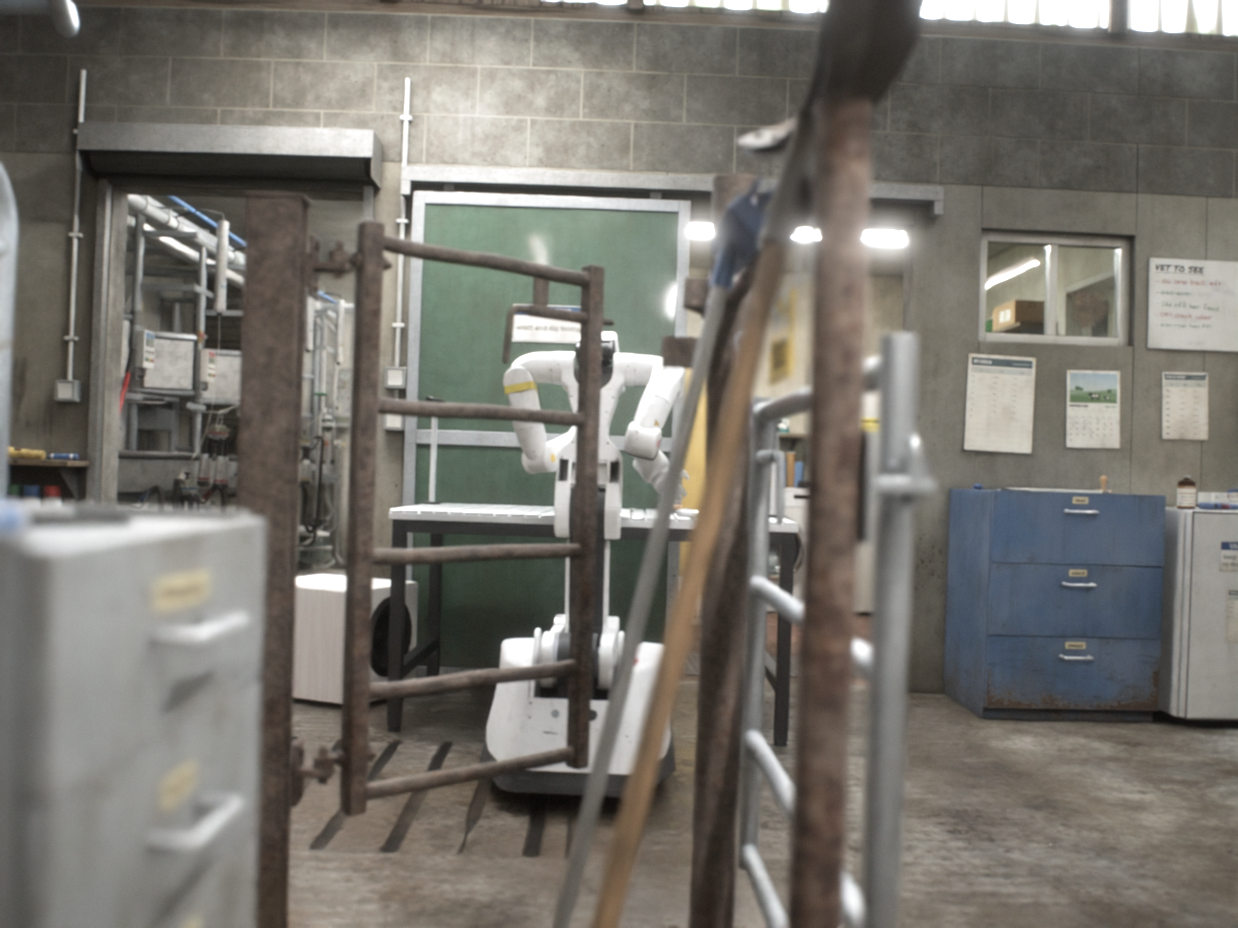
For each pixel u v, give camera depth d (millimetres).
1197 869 2509
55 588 698
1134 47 4589
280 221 1922
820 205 1106
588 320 2419
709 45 4550
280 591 1920
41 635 692
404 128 4500
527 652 3132
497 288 4477
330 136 4320
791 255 7178
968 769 3364
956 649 4413
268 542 1920
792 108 4556
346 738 2046
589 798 1643
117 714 797
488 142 4531
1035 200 4578
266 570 1919
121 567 797
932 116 4568
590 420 2420
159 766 878
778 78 4558
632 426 3052
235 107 4512
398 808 2810
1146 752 3629
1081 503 4071
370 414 2052
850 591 1094
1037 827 2804
